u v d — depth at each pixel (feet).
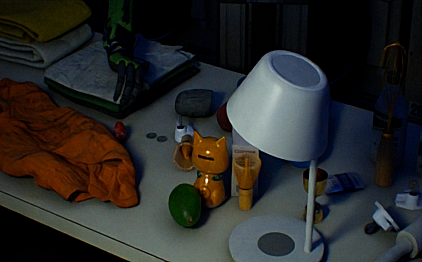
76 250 9.434
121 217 6.105
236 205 6.227
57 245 9.505
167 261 5.705
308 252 5.688
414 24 11.462
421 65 11.622
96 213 6.144
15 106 6.986
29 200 6.275
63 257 9.333
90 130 6.607
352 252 5.779
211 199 6.146
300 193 6.351
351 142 6.944
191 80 7.830
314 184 5.474
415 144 6.919
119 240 5.887
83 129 6.655
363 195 6.330
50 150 6.593
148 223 6.047
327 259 5.719
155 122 7.206
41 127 6.939
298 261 5.612
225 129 7.031
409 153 6.807
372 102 12.225
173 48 8.004
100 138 6.504
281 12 8.522
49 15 8.023
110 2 7.782
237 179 6.140
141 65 7.471
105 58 7.822
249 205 6.167
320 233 5.953
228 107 5.319
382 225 5.881
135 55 7.898
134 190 6.238
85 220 6.075
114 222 6.057
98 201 6.266
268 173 6.571
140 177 6.525
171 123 7.193
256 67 5.212
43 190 6.381
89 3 14.369
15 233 9.682
